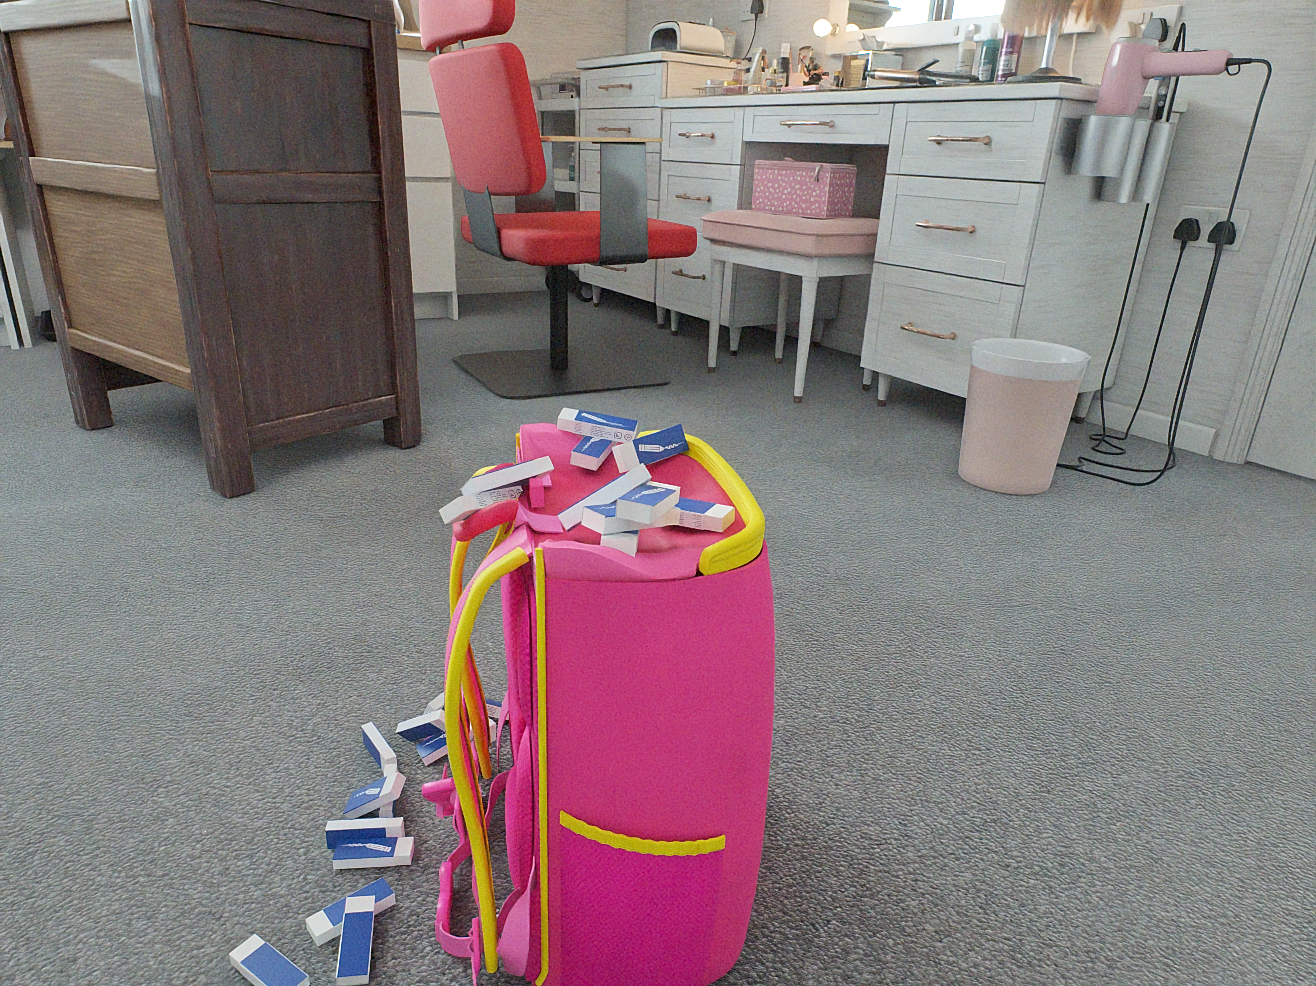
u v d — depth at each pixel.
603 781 0.560
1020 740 0.956
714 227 2.323
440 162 2.856
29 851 0.749
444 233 2.942
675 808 0.567
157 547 1.303
